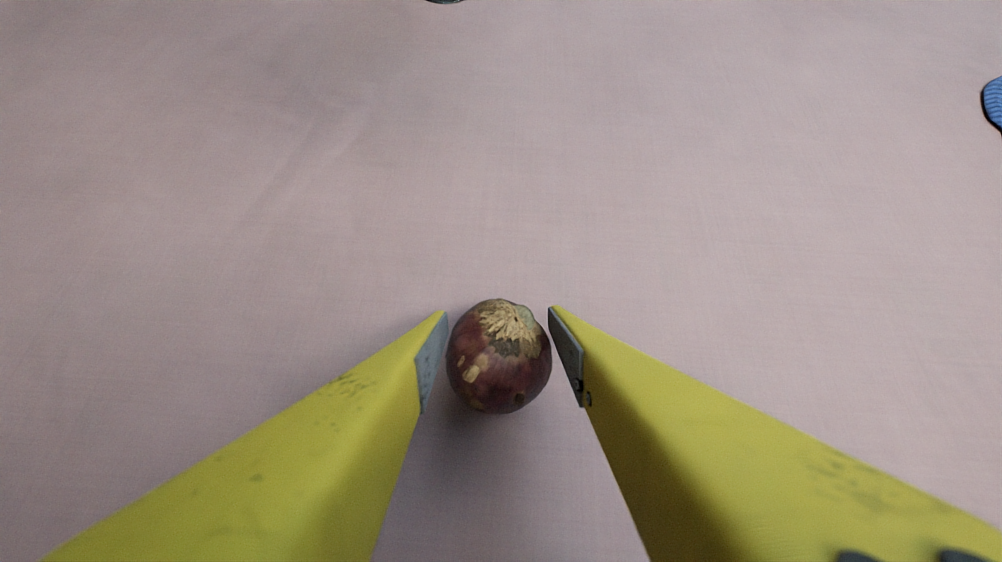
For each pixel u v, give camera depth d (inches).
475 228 6.75
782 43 8.95
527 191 7.10
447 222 6.81
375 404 2.32
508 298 6.13
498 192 7.10
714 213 6.82
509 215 6.86
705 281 6.22
